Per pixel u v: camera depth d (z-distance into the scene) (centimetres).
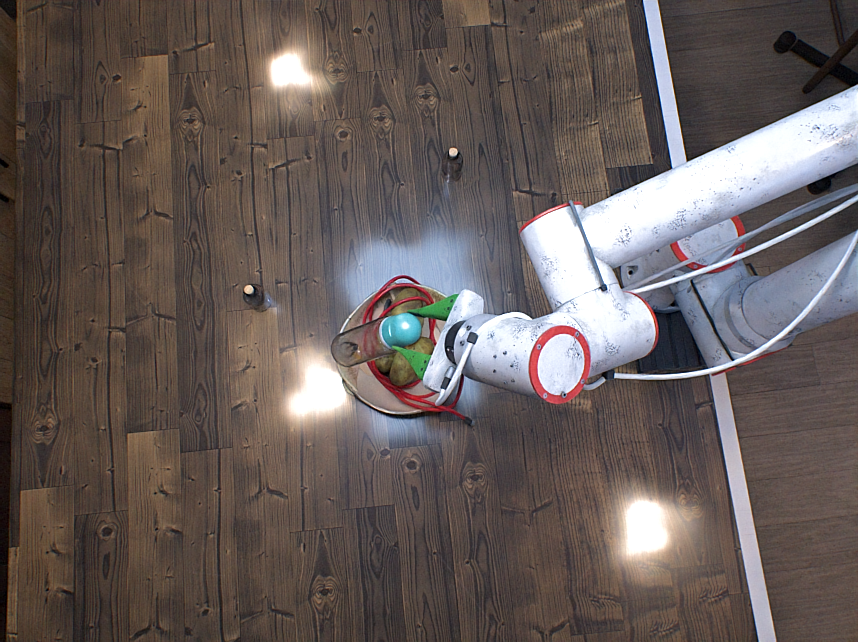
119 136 140.4
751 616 123.1
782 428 201.5
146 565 124.3
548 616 122.9
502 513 126.3
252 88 142.6
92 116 141.2
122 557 124.5
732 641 122.2
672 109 142.4
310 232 136.6
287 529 125.6
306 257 135.6
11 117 173.4
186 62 143.6
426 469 127.7
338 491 126.9
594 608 123.2
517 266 135.4
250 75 143.1
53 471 127.4
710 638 122.3
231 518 125.9
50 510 126.1
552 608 123.1
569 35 145.2
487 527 125.8
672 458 128.3
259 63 143.7
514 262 135.6
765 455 199.9
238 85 142.7
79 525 125.6
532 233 80.3
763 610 123.5
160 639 121.9
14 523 125.6
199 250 135.8
